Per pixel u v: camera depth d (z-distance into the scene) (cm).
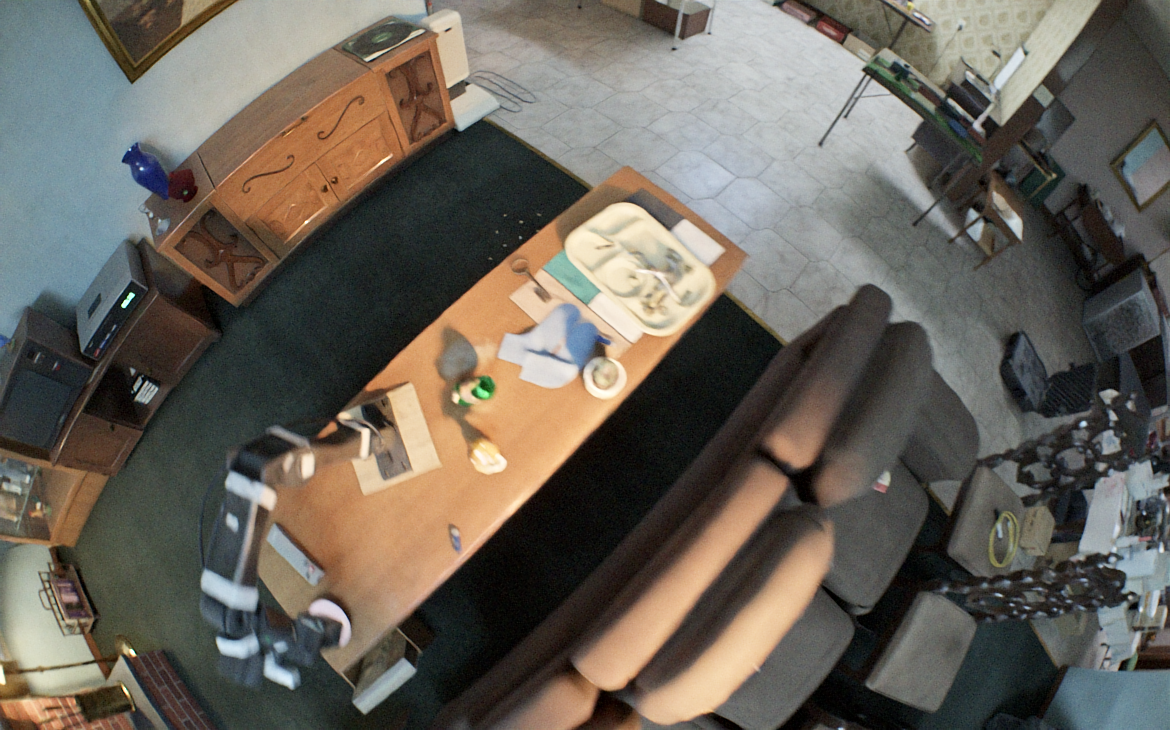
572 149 215.3
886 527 115.2
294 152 143.4
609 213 109.3
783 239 203.3
